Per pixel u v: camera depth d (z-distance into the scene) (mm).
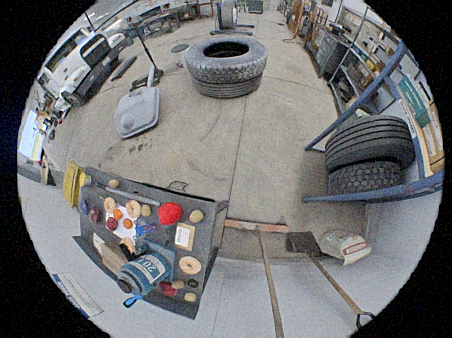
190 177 1334
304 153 1346
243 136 1429
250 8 3044
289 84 1645
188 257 396
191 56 1142
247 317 310
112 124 1640
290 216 1179
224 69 1091
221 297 475
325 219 1134
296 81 1667
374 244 699
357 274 442
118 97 1840
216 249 1081
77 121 1909
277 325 165
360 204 1124
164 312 251
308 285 548
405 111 155
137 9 1837
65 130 1962
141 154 1439
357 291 242
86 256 306
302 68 1780
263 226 1064
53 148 1903
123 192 471
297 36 2331
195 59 1108
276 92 1597
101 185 476
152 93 1336
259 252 1097
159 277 293
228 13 1594
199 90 1579
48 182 549
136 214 440
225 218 1211
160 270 318
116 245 401
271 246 1107
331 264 795
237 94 1524
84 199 484
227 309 372
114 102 1811
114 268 302
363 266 512
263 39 2153
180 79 1772
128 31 2977
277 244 1108
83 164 1484
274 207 1214
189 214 458
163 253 394
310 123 1448
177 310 275
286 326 203
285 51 1966
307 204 1198
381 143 435
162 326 154
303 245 951
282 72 1731
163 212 399
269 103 1544
